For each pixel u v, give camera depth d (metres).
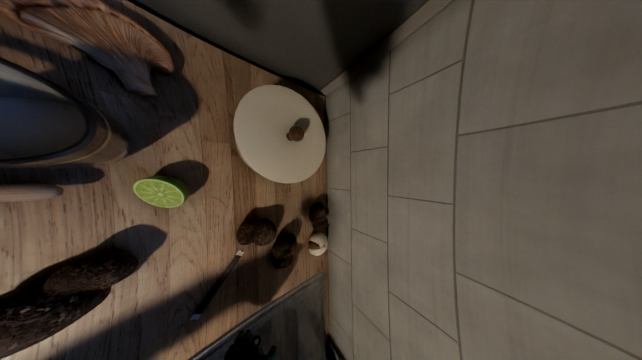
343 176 0.386
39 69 0.188
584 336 0.161
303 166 0.288
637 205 0.141
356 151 0.348
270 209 0.337
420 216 0.247
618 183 0.143
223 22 0.249
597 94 0.148
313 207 0.389
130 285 0.222
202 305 0.265
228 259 0.289
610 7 0.148
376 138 0.304
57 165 0.156
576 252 0.156
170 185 0.208
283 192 0.356
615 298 0.150
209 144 0.264
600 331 0.156
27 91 0.173
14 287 0.186
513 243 0.179
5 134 0.176
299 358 0.401
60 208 0.193
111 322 0.218
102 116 0.160
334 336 0.450
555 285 0.165
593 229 0.151
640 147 0.139
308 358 0.420
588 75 0.150
